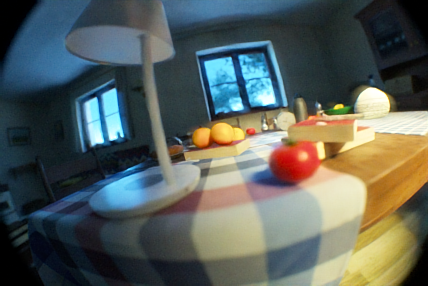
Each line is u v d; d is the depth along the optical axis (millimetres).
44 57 940
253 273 99
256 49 2072
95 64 1713
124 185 202
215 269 98
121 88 1868
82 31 104
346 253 97
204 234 98
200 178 231
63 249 104
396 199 135
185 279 97
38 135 1725
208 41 1866
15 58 593
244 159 298
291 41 1836
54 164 2061
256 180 176
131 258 99
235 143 369
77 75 1730
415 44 429
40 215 118
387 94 922
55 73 1348
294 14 1529
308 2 1231
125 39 154
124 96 1875
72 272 106
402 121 245
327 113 735
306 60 1867
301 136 210
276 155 136
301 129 207
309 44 1831
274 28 1816
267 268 98
